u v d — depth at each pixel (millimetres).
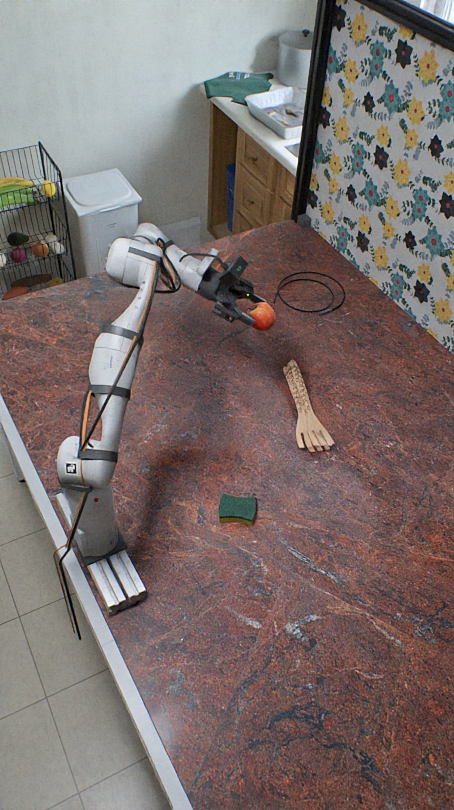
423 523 1697
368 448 1854
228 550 1626
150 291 1381
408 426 1913
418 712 1389
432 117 1874
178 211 3691
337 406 1955
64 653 2302
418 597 1562
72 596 2442
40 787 2029
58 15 2771
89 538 1498
